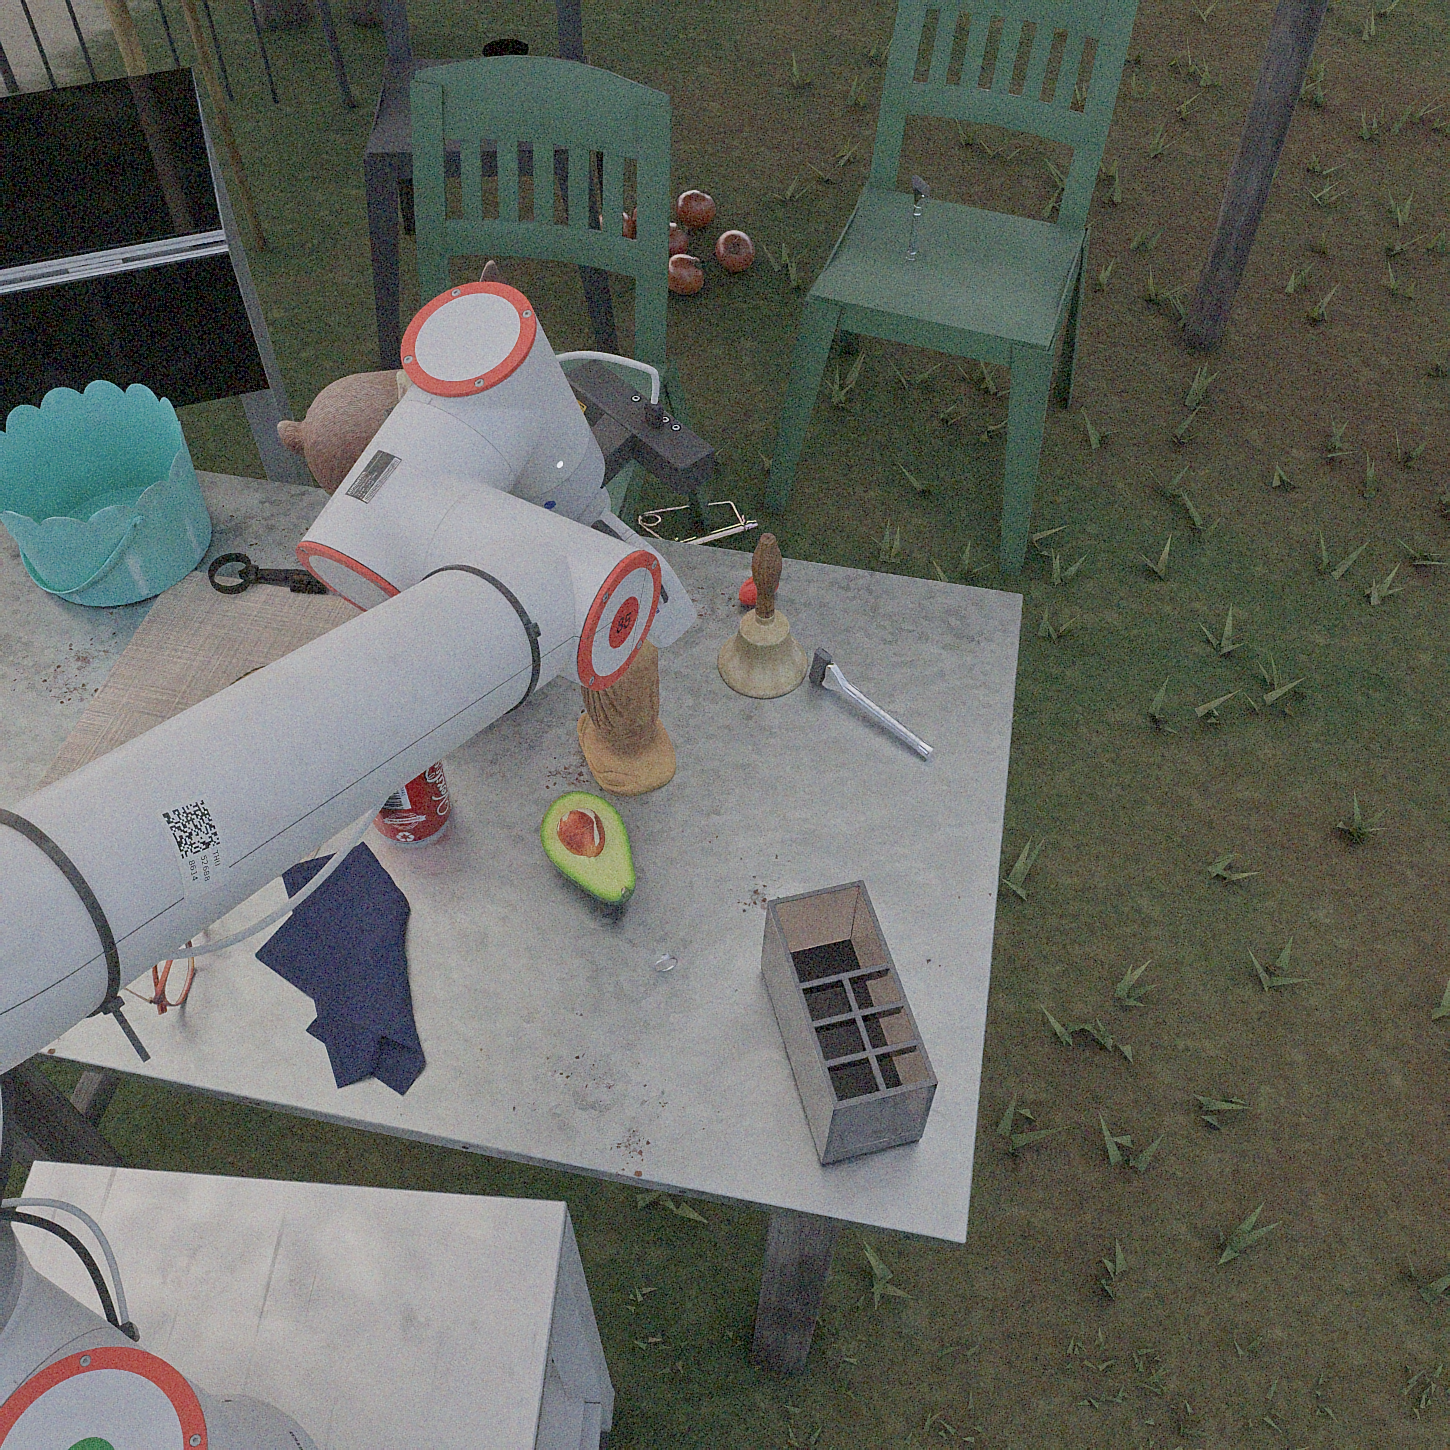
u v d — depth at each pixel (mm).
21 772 1162
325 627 1265
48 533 1190
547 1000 1040
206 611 1275
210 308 1631
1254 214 2464
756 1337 1443
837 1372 1544
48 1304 734
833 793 1162
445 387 744
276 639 1256
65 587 1260
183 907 486
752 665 1213
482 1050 1015
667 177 1814
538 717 1207
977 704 1224
